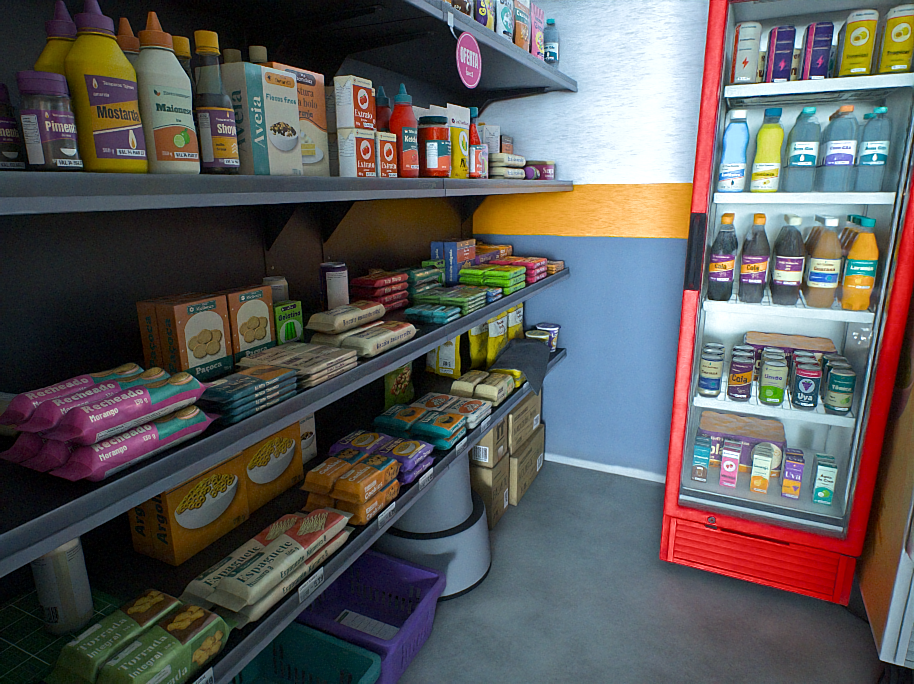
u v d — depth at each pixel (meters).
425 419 1.569
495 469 2.068
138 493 0.692
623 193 2.228
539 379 2.083
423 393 1.948
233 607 0.894
